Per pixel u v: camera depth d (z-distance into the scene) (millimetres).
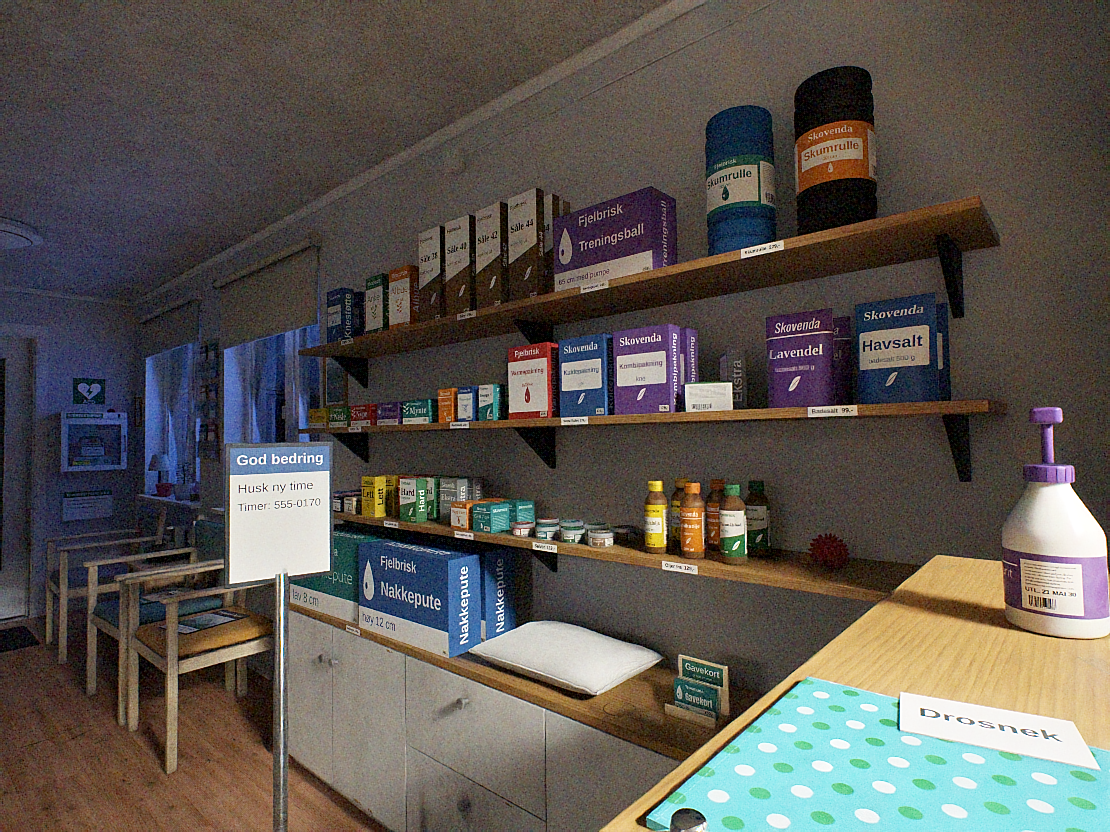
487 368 2105
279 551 1390
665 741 1210
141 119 2150
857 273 1316
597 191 1796
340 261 2787
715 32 1548
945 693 397
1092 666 438
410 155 2408
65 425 4430
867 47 1310
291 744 2253
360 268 2670
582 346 1504
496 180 2091
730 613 1496
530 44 1772
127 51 1776
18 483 4444
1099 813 265
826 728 343
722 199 1296
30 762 2401
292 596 2285
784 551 1388
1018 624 520
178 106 2070
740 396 1356
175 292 4314
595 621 1774
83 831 1968
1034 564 507
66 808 2094
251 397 3746
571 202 1862
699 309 1566
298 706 2222
